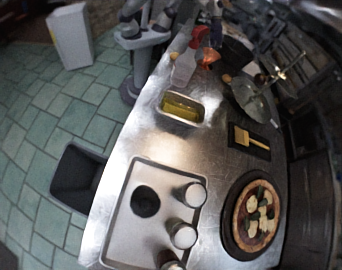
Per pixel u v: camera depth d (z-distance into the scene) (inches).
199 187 10.23
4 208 18.99
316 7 26.48
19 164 30.08
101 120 50.03
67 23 32.95
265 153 18.72
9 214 19.38
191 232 8.39
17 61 46.36
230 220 12.97
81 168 30.12
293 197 49.21
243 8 250.54
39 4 68.37
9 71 41.50
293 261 26.70
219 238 11.73
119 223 10.23
